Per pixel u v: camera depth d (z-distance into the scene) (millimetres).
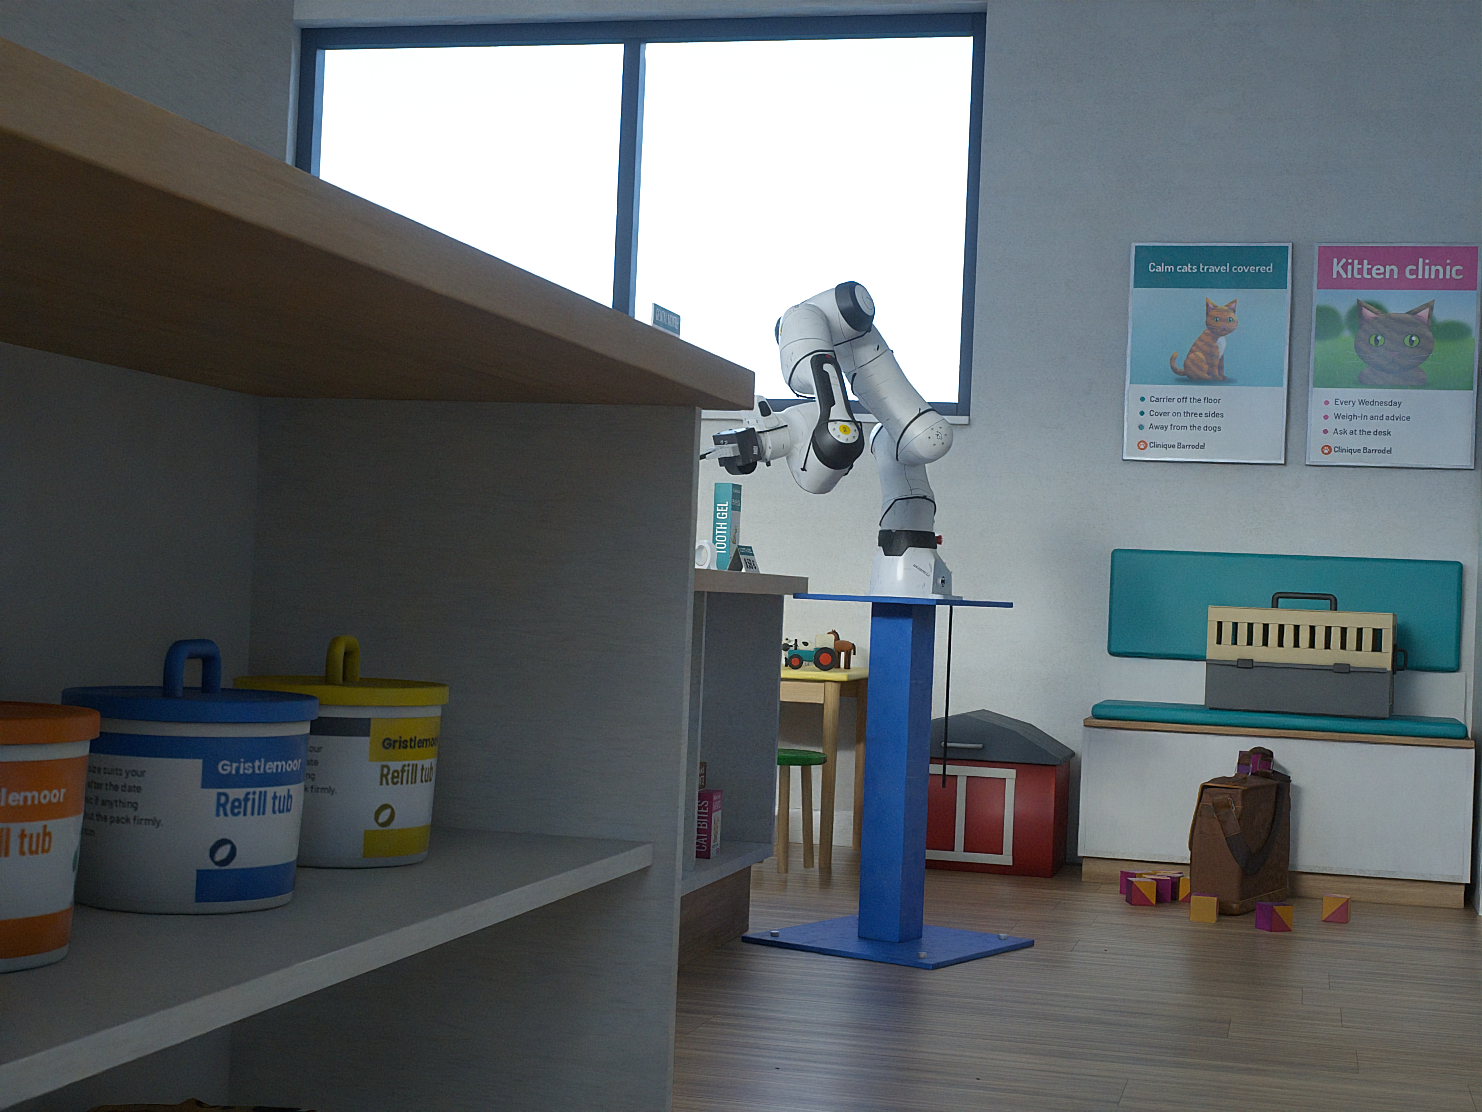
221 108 1774
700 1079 3277
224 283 1143
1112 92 6296
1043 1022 3841
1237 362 6168
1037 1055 3557
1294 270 6158
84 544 1610
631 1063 1775
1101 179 6297
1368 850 5638
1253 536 6168
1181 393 6204
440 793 1821
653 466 1783
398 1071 1824
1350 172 6128
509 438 1814
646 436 1785
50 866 1105
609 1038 1780
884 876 4604
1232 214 6204
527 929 1800
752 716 4756
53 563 1571
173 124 874
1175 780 5762
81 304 1263
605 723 1788
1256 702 5709
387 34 6967
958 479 6377
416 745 1558
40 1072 917
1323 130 6149
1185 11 6251
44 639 1564
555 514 1803
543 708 1801
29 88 776
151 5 1663
